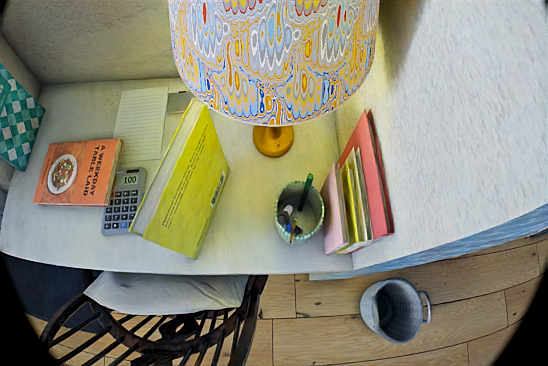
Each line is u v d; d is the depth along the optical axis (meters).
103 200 0.579
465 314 1.187
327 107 0.332
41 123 0.714
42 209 0.607
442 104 0.263
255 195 0.635
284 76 0.281
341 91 0.328
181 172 0.398
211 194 0.565
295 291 1.253
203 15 0.255
